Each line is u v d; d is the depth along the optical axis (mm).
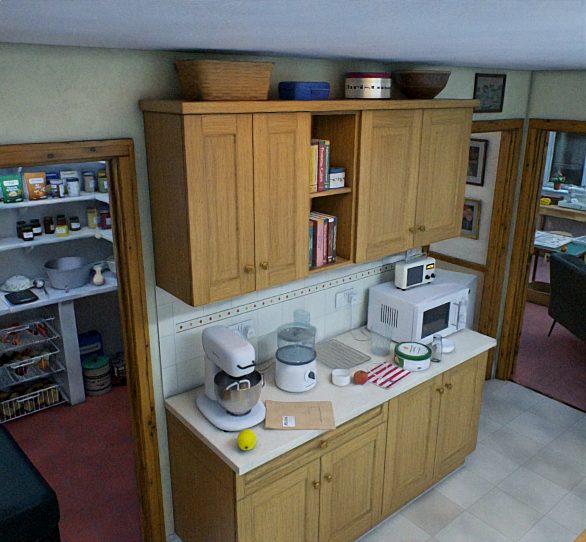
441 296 3038
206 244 2079
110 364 4517
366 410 2496
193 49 2025
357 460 2608
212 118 1968
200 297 2120
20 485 2595
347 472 2579
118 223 2200
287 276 2386
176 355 2492
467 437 3288
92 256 4396
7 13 1049
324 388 2610
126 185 2140
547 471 3435
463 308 3194
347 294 3125
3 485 2584
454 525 3002
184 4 909
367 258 2698
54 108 1922
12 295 3778
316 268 2529
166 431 2566
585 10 929
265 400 2474
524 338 5267
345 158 2544
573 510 3119
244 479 2148
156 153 2104
